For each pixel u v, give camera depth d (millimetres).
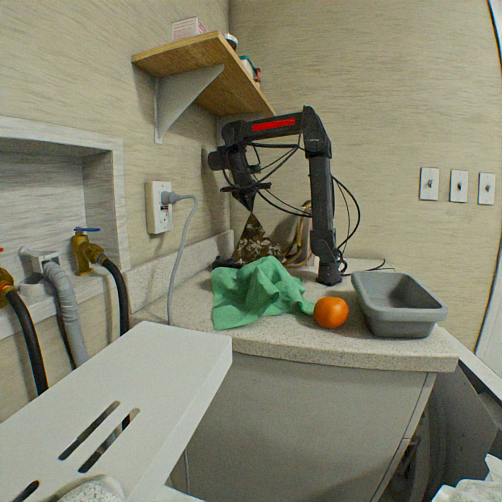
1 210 305
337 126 849
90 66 343
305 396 416
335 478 439
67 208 431
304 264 850
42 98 277
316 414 417
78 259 425
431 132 749
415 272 862
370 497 425
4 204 309
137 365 202
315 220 633
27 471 88
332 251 685
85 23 308
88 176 453
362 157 846
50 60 272
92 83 356
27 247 347
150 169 542
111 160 429
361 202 879
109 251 470
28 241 356
